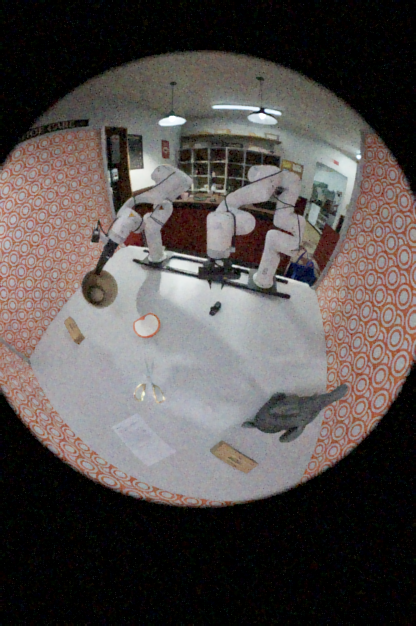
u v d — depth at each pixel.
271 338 0.554
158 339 0.561
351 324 0.339
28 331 0.337
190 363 0.490
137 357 0.491
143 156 1.548
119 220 0.433
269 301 0.709
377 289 0.221
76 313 0.612
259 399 0.364
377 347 0.151
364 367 0.173
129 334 0.566
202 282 0.814
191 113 1.468
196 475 0.122
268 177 0.363
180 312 0.667
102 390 0.353
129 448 0.186
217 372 0.462
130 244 1.653
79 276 0.754
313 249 2.614
